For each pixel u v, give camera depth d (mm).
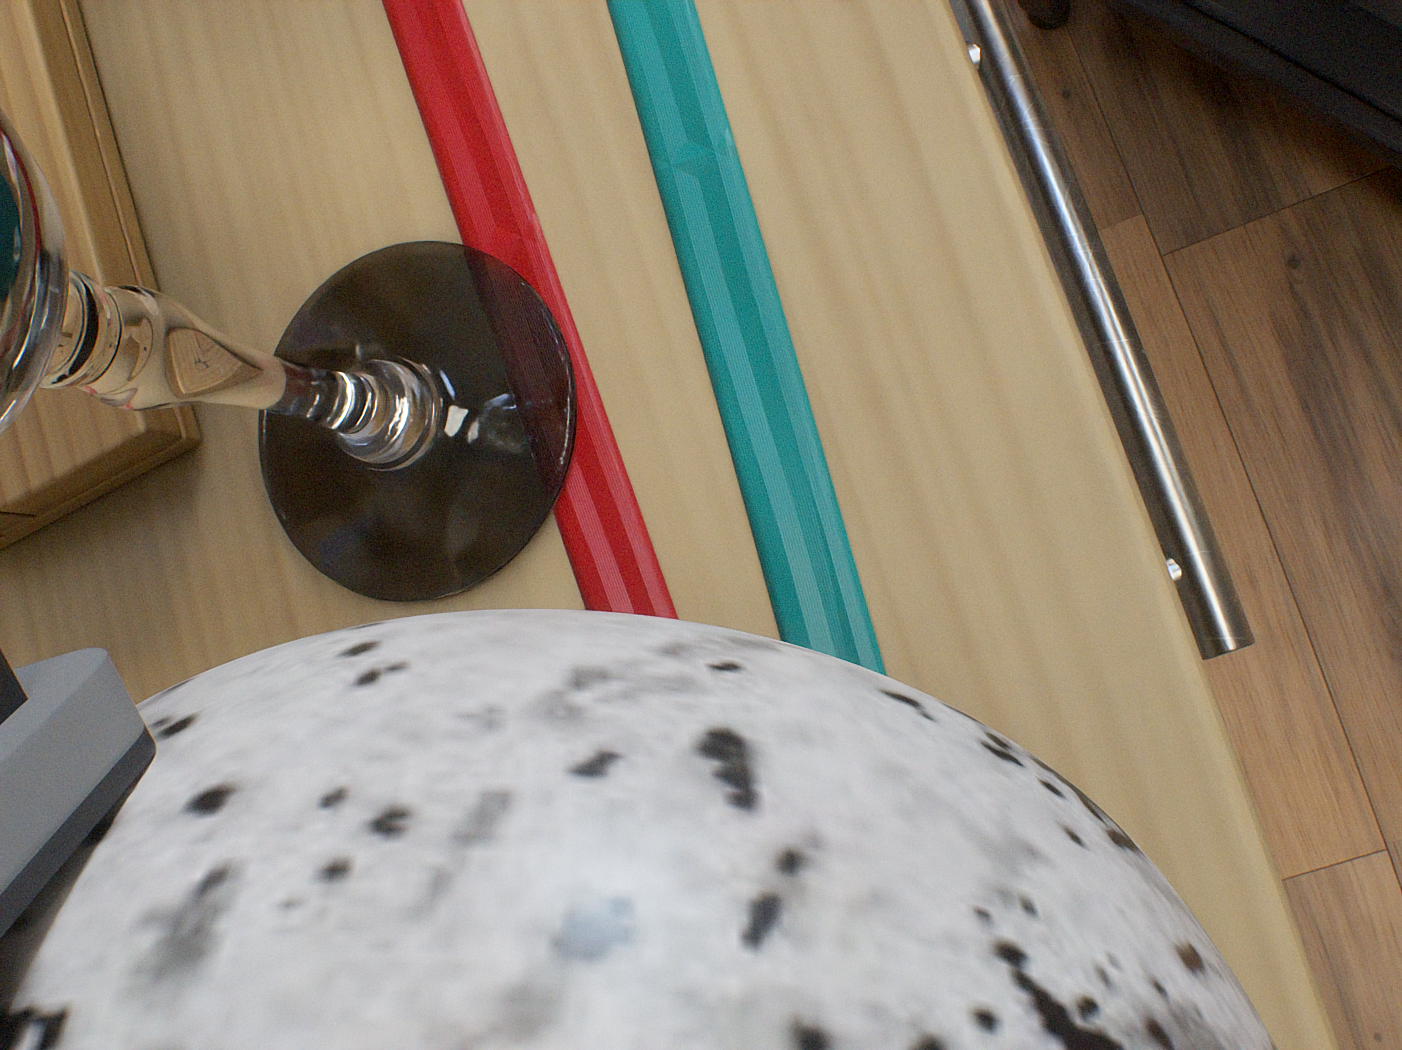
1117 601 225
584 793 75
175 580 286
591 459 257
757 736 82
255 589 280
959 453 235
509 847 72
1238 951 215
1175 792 220
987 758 91
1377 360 923
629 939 68
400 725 81
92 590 293
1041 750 227
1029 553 230
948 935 73
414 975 66
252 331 285
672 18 259
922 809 81
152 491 290
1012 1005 72
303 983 66
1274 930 213
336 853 72
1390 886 895
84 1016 67
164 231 294
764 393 247
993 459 233
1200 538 298
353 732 81
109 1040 66
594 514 256
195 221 292
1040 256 234
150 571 289
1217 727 219
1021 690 229
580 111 264
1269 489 940
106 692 81
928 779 84
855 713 88
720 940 69
